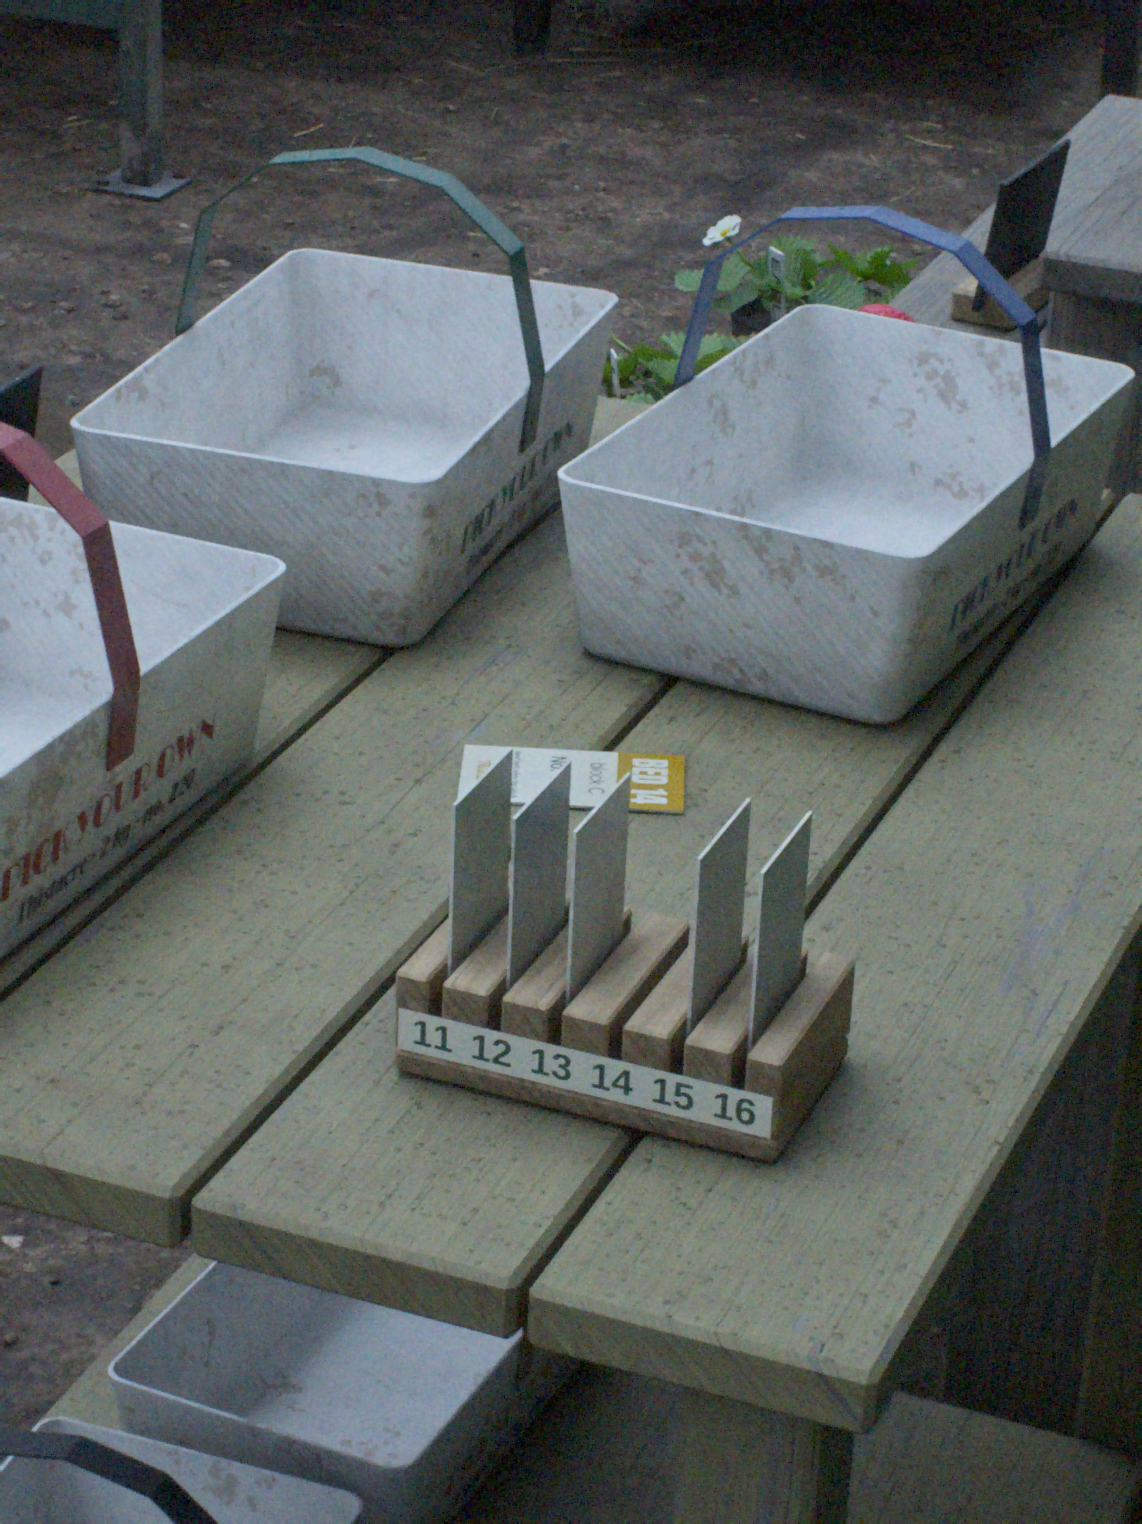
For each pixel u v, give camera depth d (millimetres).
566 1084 1257
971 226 2572
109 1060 1284
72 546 1508
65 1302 2477
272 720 1534
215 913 1382
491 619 1636
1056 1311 2180
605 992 1258
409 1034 1274
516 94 5145
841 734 1545
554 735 1532
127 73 4617
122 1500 1787
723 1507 1208
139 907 1384
